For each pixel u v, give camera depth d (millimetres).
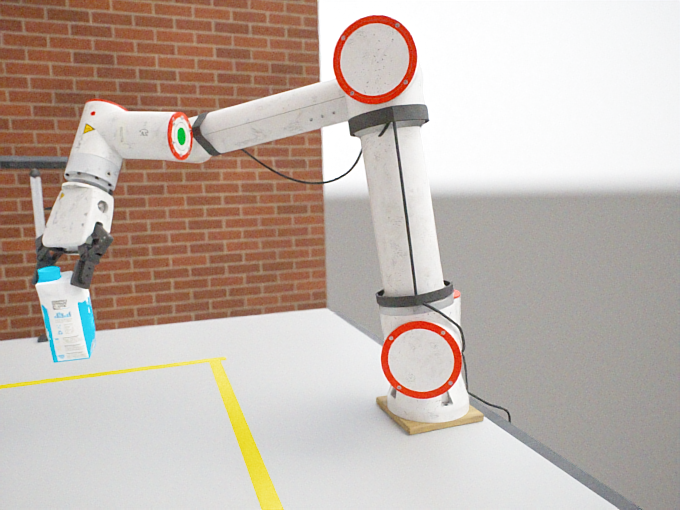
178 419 967
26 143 2952
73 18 2955
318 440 874
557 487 724
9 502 717
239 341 1460
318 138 3508
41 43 2918
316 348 1380
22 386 1153
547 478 746
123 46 3055
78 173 851
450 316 773
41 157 1465
